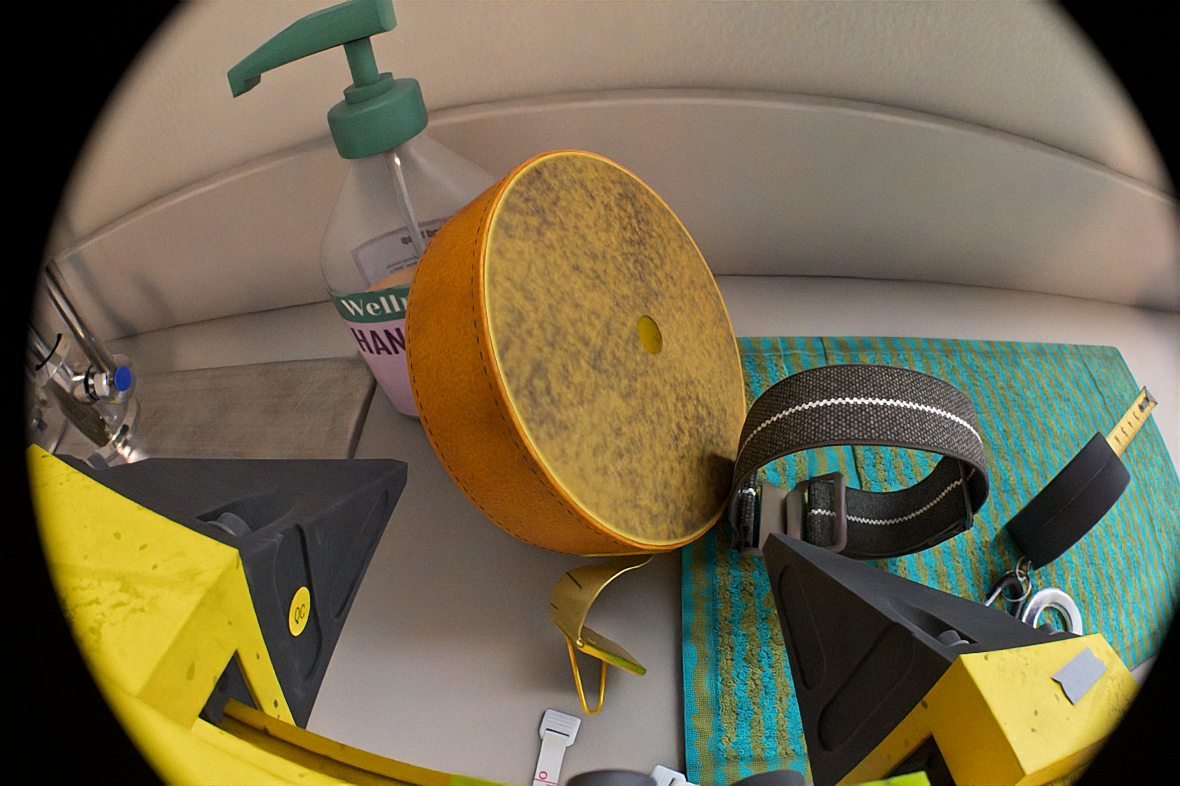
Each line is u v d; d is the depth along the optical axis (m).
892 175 0.213
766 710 0.142
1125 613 0.133
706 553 0.178
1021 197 0.208
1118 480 0.121
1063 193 0.198
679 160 0.217
